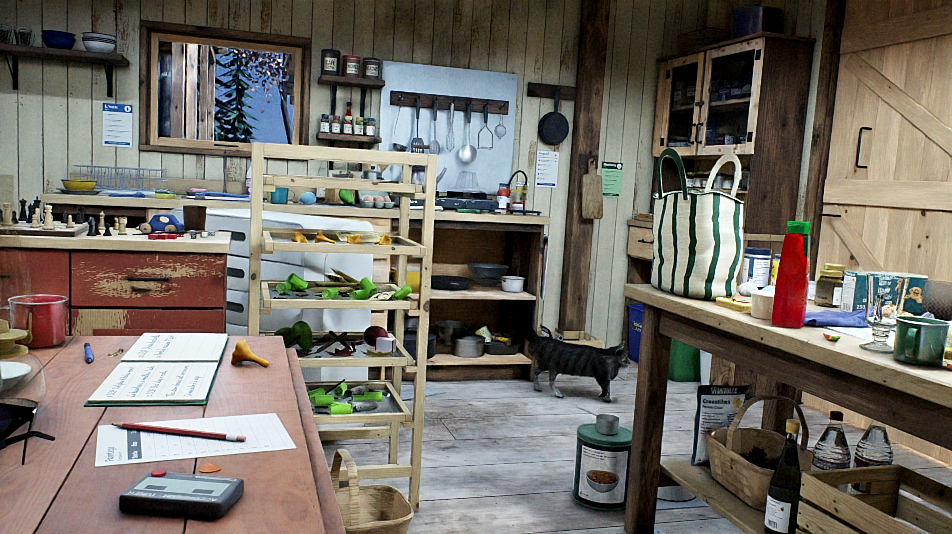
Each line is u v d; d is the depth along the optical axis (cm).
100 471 81.6
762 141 388.2
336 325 297.5
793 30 404.8
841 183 378.1
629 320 485.7
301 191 424.2
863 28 366.9
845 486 191.8
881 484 188.9
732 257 209.0
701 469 236.0
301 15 414.3
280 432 96.7
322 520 73.3
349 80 406.3
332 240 237.6
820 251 393.6
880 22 357.1
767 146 389.4
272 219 289.0
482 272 435.4
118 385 110.4
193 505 72.0
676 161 211.5
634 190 484.1
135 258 213.4
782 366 176.1
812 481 179.2
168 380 114.4
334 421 236.2
